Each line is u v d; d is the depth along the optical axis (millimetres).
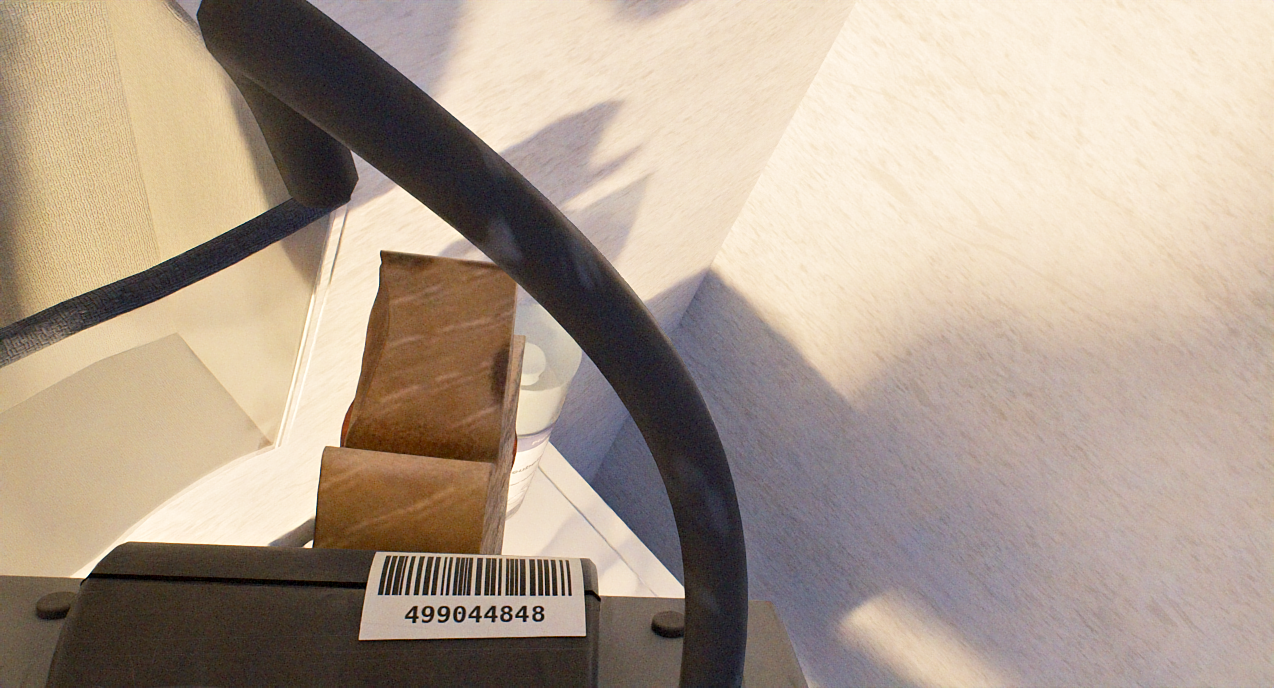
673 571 1289
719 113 643
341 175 80
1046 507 790
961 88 651
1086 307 672
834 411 906
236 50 60
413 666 138
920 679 1034
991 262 705
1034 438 762
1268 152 545
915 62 664
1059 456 755
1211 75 544
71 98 257
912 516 908
